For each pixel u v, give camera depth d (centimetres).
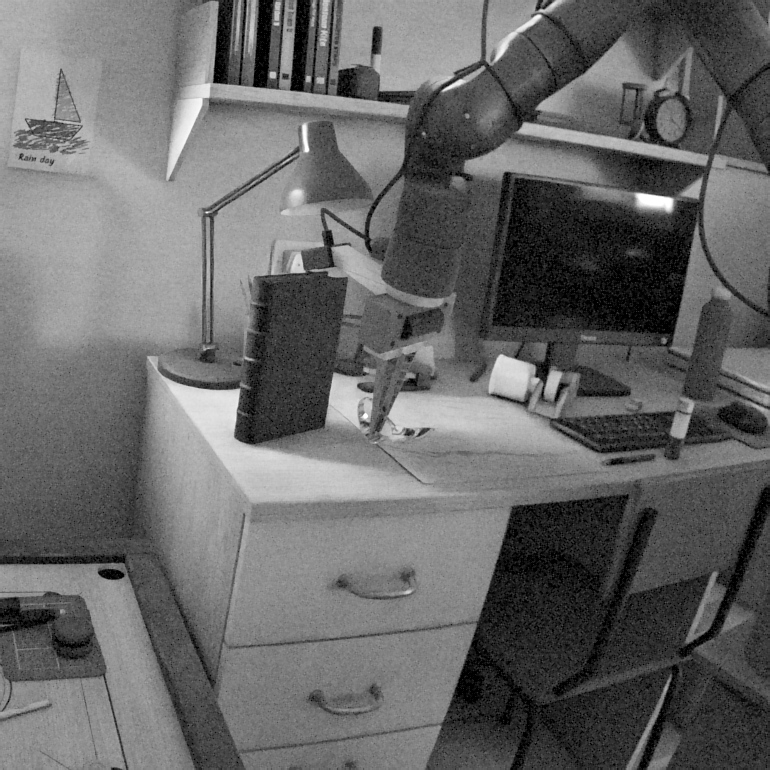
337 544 92.6
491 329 132.9
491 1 138.1
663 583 88.8
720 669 50.1
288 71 117.4
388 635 97.7
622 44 142.9
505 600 119.2
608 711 124.1
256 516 88.5
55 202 140.1
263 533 90.9
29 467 152.7
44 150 137.3
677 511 85.5
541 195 126.9
